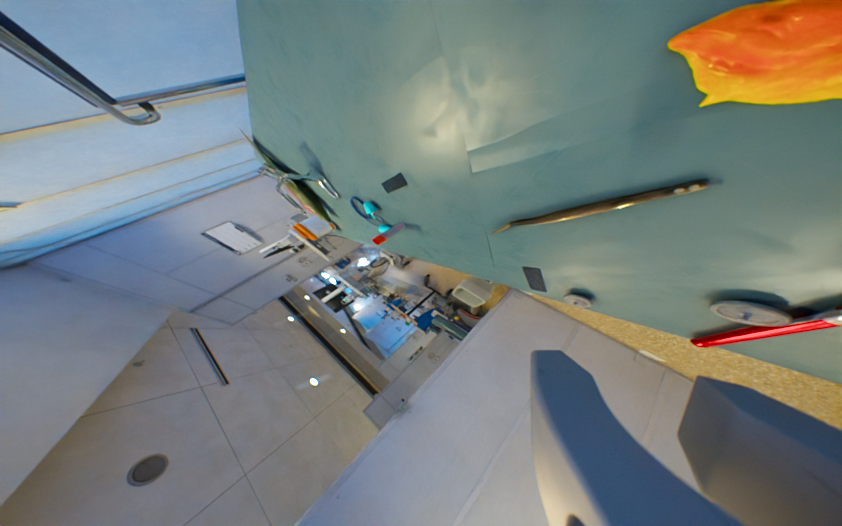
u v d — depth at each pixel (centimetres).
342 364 520.1
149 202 145.6
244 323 387.4
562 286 27.2
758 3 7.2
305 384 345.9
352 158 34.1
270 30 22.2
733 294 15.2
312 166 49.5
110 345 149.3
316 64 22.2
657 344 112.4
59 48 34.3
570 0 9.4
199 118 71.3
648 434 105.1
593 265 21.1
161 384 193.3
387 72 17.8
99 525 109.8
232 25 43.5
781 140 9.0
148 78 47.1
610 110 11.5
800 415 6.4
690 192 12.2
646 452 5.5
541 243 23.1
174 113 63.0
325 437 271.5
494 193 21.5
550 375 9.0
